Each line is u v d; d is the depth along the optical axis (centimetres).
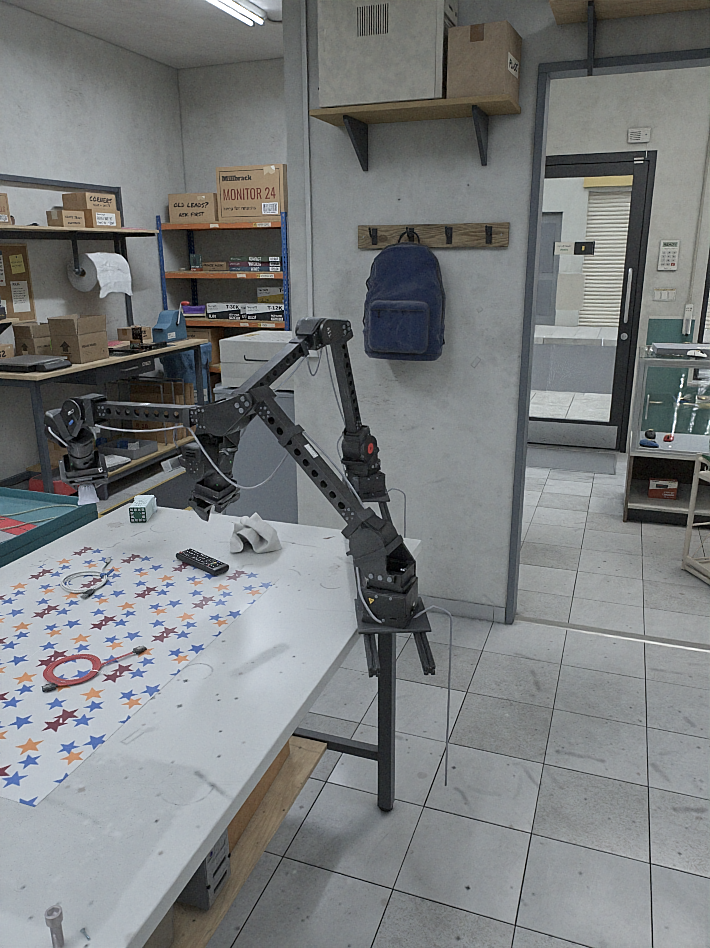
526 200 261.6
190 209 588.2
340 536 191.2
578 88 506.7
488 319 277.9
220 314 603.1
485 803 209.3
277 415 142.8
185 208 589.1
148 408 156.4
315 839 197.1
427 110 246.8
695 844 194.3
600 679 269.0
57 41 478.9
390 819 203.8
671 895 179.0
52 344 438.6
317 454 143.8
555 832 198.7
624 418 558.3
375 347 274.4
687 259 512.8
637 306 533.4
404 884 182.9
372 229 281.4
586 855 191.1
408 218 277.7
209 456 155.1
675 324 526.8
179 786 102.3
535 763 225.4
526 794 212.6
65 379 457.5
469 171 265.5
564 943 166.9
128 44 529.7
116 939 79.6
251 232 619.7
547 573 357.1
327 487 141.7
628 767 223.3
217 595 158.9
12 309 463.7
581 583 346.1
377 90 247.3
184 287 642.0
